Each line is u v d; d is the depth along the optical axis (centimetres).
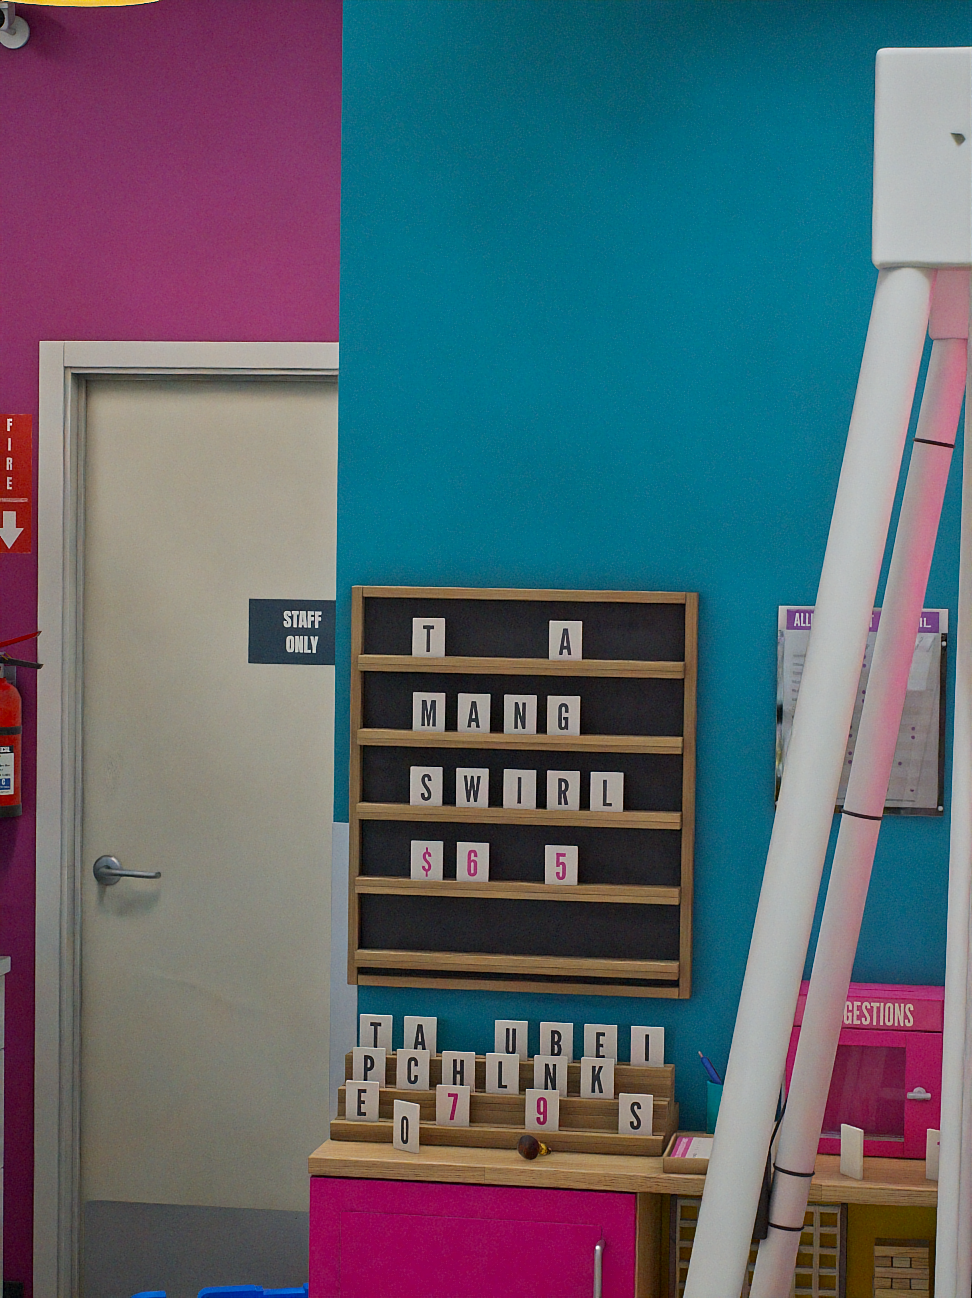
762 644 453.7
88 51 675.2
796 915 233.6
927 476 336.0
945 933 451.1
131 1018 691.8
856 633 232.1
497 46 456.3
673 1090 451.6
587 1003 460.7
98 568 688.2
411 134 459.1
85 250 677.4
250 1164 688.7
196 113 671.7
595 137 454.4
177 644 685.9
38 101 677.7
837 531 232.1
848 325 449.4
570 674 453.5
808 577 452.1
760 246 451.1
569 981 459.6
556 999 461.5
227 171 671.1
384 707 462.7
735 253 451.7
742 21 450.0
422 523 461.6
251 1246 689.4
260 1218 688.7
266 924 685.4
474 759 460.7
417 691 461.7
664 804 456.1
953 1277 252.6
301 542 680.0
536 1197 432.1
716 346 452.8
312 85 667.0
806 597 452.3
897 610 337.4
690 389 453.8
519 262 457.2
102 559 688.0
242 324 672.2
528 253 457.0
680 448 454.4
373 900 464.4
